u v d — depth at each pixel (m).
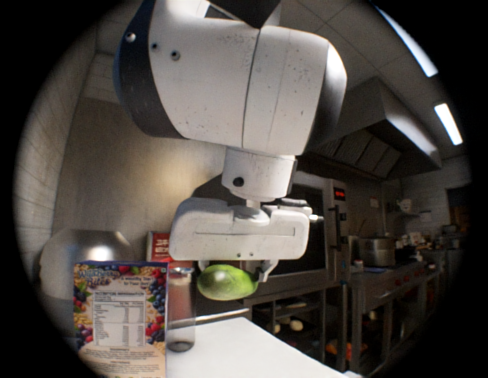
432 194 2.969
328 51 0.116
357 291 1.061
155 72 0.122
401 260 1.790
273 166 0.222
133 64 0.119
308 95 0.118
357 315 1.035
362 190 2.621
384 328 1.243
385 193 3.016
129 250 0.841
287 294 0.854
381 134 2.268
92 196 1.077
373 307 1.091
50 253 0.635
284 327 1.053
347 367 1.099
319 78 0.114
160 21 0.120
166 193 1.303
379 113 1.363
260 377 0.315
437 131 2.063
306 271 0.925
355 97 1.541
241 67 0.116
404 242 2.900
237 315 0.641
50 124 0.752
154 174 1.282
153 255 0.917
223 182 0.249
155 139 1.317
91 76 1.148
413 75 1.315
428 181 3.040
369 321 1.820
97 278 0.277
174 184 1.340
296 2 0.919
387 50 1.146
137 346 0.275
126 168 1.198
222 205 0.260
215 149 1.545
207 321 0.587
